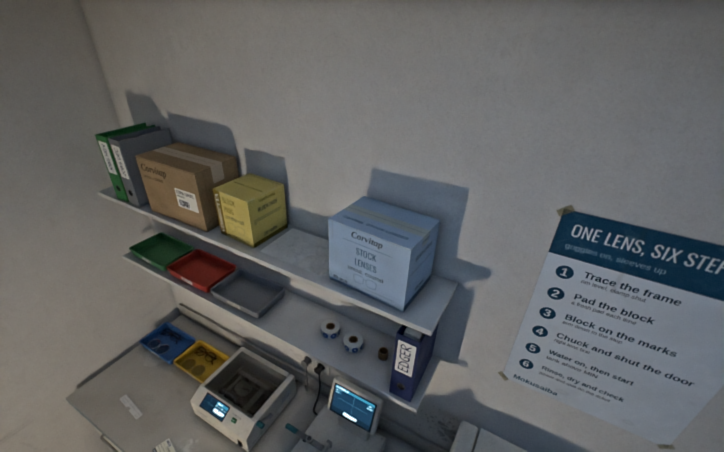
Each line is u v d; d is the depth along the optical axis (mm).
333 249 990
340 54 919
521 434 1198
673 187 695
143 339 1935
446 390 1288
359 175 1060
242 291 1482
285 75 1033
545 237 864
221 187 1168
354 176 1070
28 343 1529
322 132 1057
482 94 793
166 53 1239
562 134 750
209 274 1571
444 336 1176
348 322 1355
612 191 750
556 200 814
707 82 607
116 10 1270
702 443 895
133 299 1900
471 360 1163
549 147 773
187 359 1871
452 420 1346
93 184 1571
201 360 1868
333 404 1423
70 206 1518
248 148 1245
